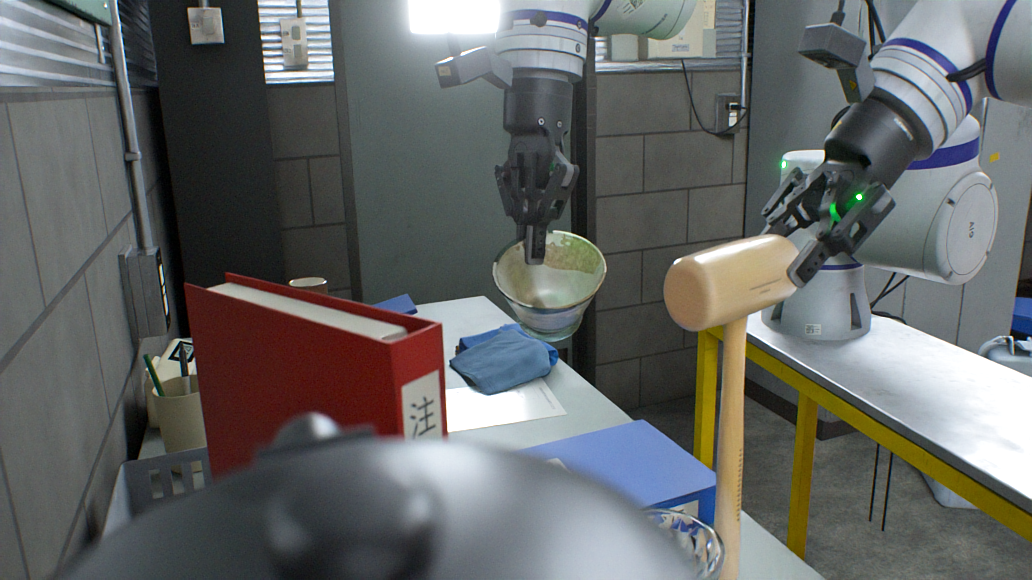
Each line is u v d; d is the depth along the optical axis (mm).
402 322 491
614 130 2662
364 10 2364
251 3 1808
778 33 2625
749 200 2886
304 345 494
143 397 1277
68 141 941
